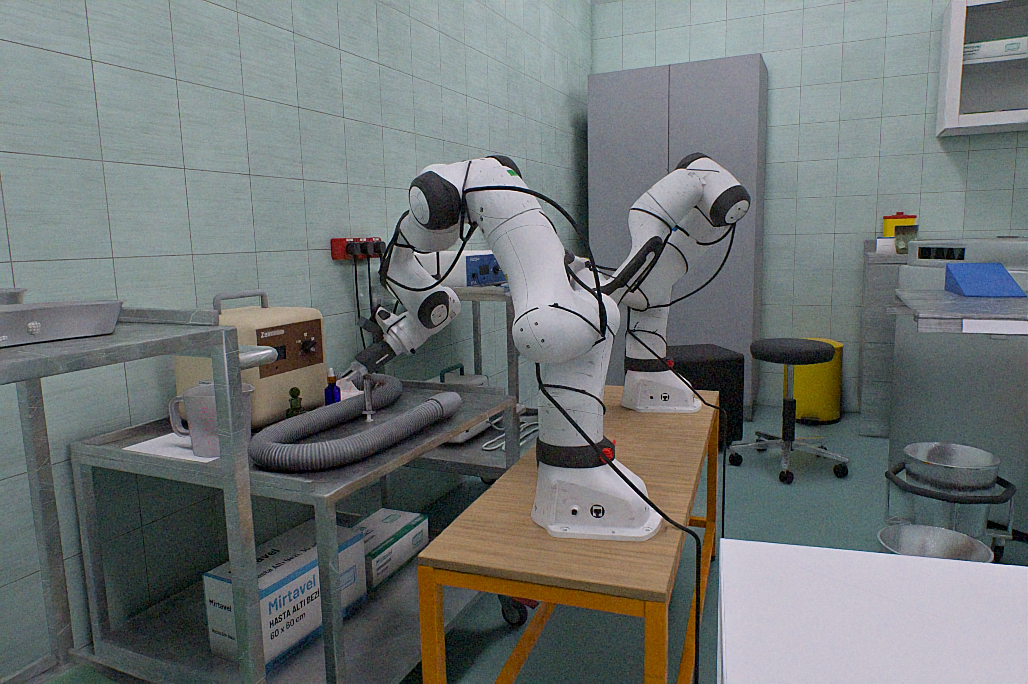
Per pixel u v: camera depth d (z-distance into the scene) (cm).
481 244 297.3
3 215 125.7
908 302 152.2
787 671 47.7
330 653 114.1
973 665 47.9
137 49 148.4
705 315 368.2
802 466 299.7
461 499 271.2
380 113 228.1
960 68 318.4
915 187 358.5
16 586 130.3
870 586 58.8
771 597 57.4
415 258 160.4
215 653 138.6
